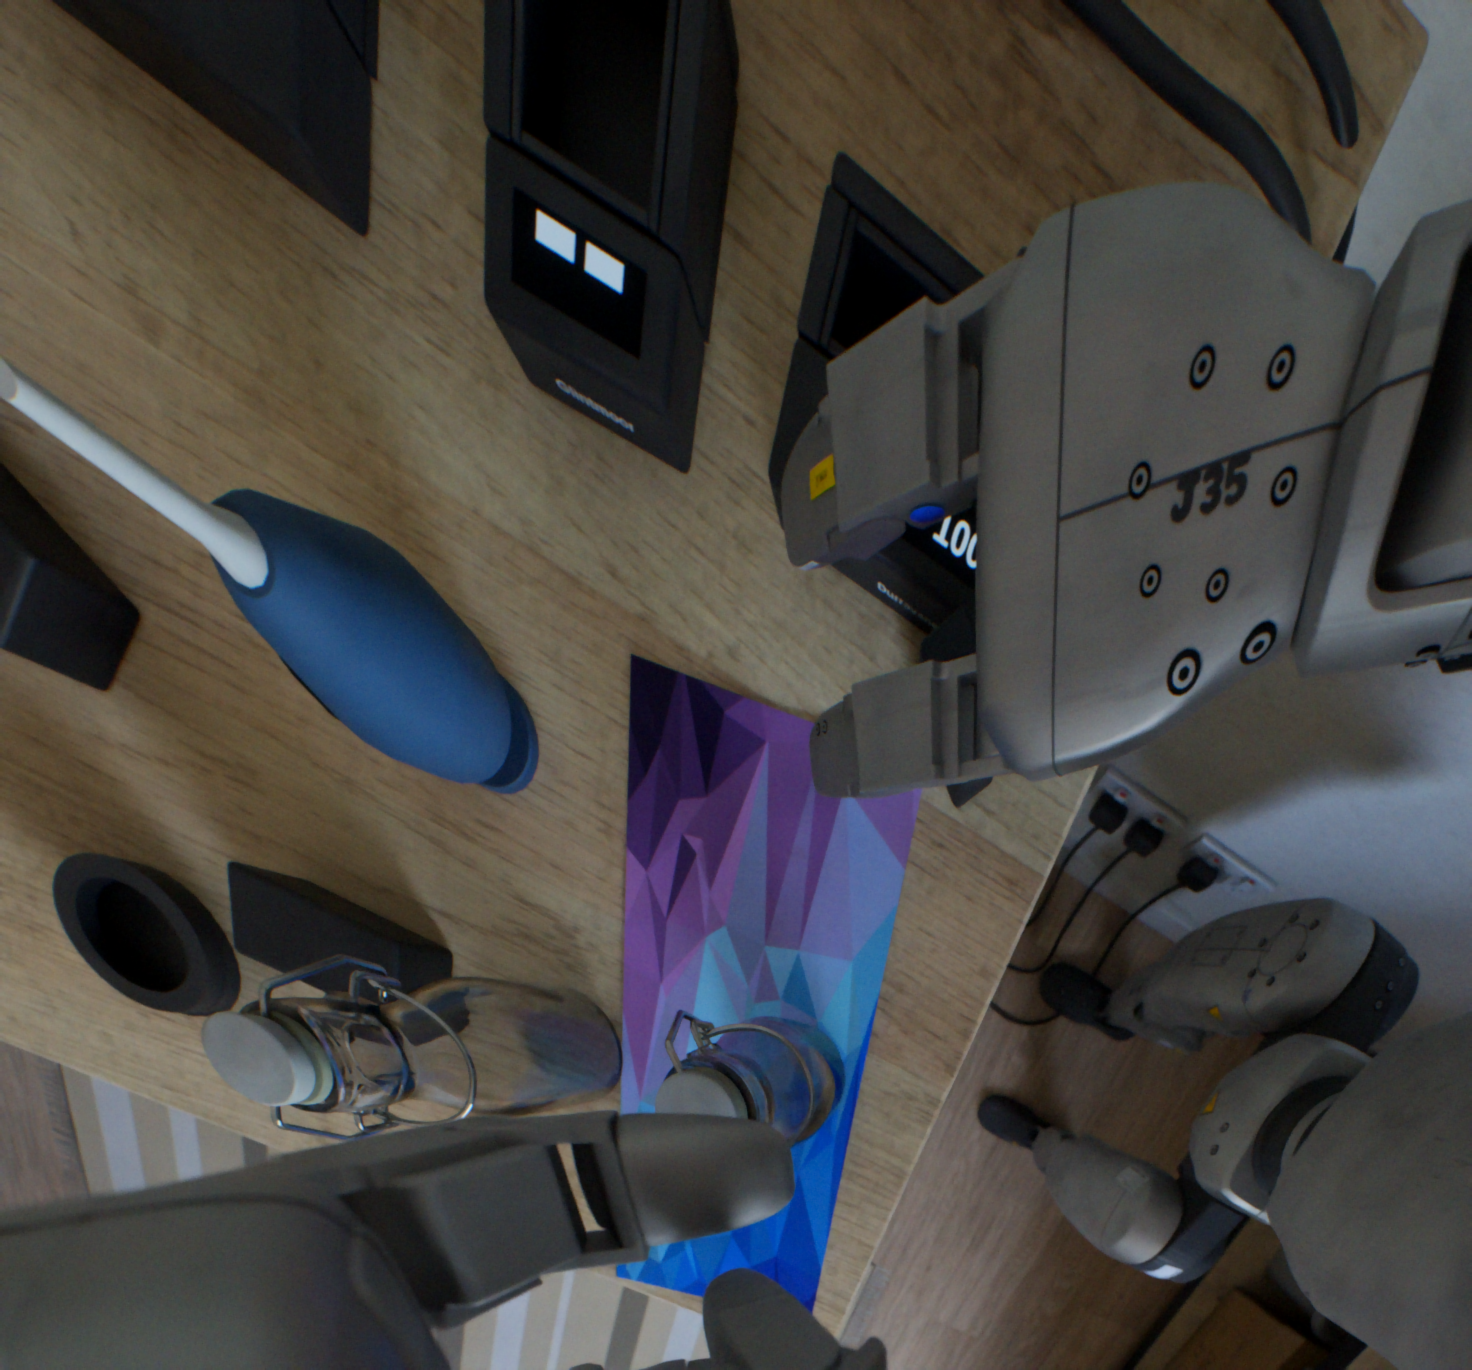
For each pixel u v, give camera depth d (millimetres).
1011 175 197
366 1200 83
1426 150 217
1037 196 199
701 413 221
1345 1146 343
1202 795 633
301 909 263
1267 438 128
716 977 310
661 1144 105
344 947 270
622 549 238
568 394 214
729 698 258
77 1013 319
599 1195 117
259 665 254
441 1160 87
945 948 304
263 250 204
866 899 293
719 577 241
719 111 185
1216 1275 1224
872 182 183
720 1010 317
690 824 279
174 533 236
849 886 291
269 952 271
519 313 194
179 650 252
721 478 229
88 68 188
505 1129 98
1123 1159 597
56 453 226
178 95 188
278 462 227
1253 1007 494
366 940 269
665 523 234
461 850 285
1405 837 541
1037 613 155
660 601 245
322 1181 76
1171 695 158
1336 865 629
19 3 183
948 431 153
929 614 236
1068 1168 673
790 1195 123
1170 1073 1123
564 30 181
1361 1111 343
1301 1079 436
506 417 222
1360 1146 331
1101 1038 1094
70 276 207
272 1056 164
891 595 236
